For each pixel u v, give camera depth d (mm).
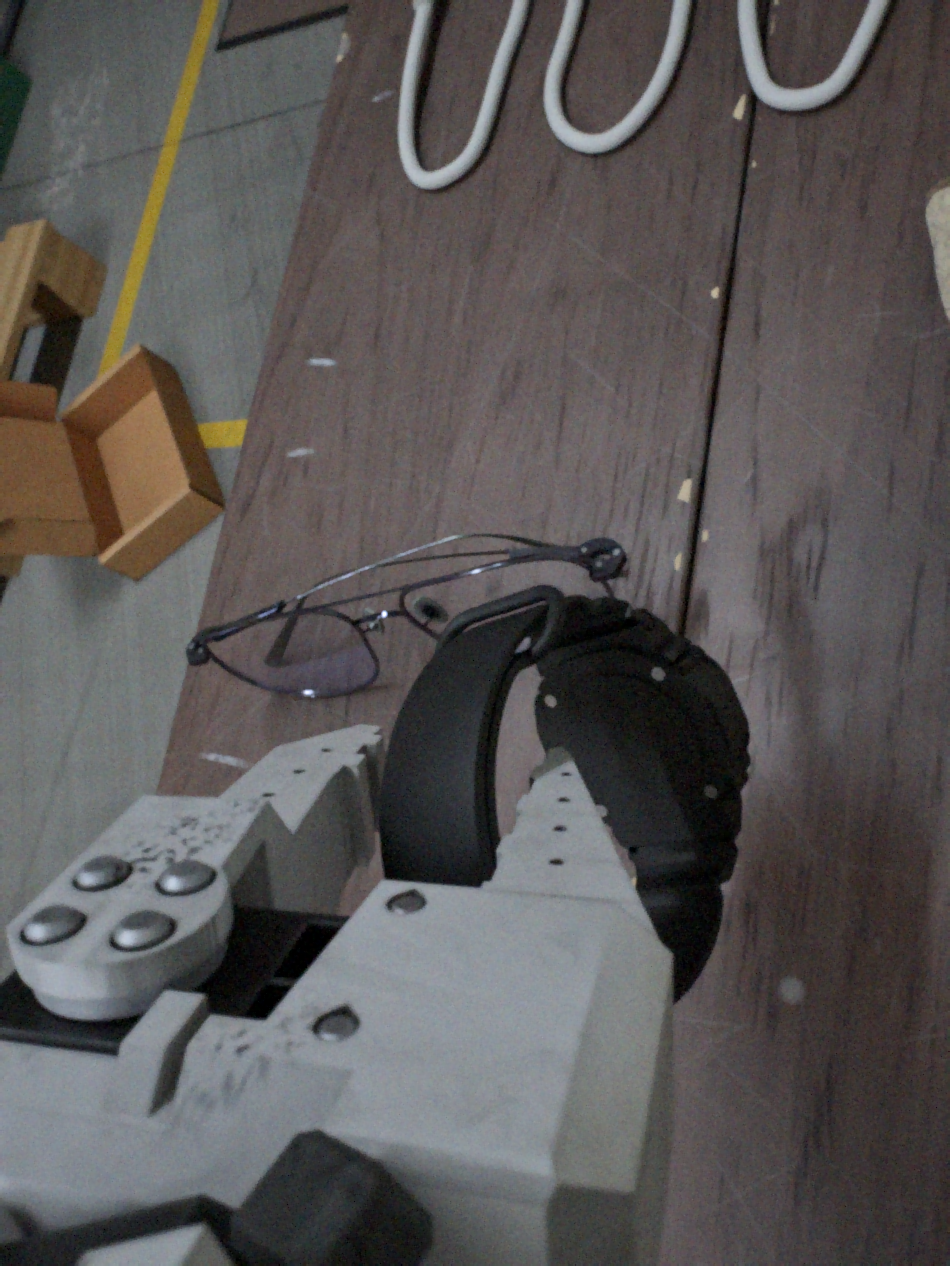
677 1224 243
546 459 321
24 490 1505
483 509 327
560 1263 85
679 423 303
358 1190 73
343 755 178
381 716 323
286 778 169
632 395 313
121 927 108
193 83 1845
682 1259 240
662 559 293
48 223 1707
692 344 308
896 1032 233
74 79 2044
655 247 324
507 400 335
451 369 349
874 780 250
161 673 1468
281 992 113
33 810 1512
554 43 370
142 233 1789
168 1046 100
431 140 386
